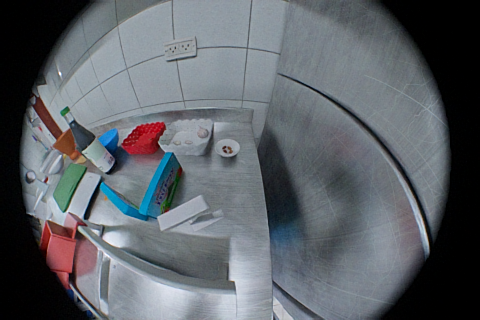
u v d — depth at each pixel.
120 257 0.057
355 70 0.051
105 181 0.217
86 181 0.177
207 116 0.425
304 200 0.164
